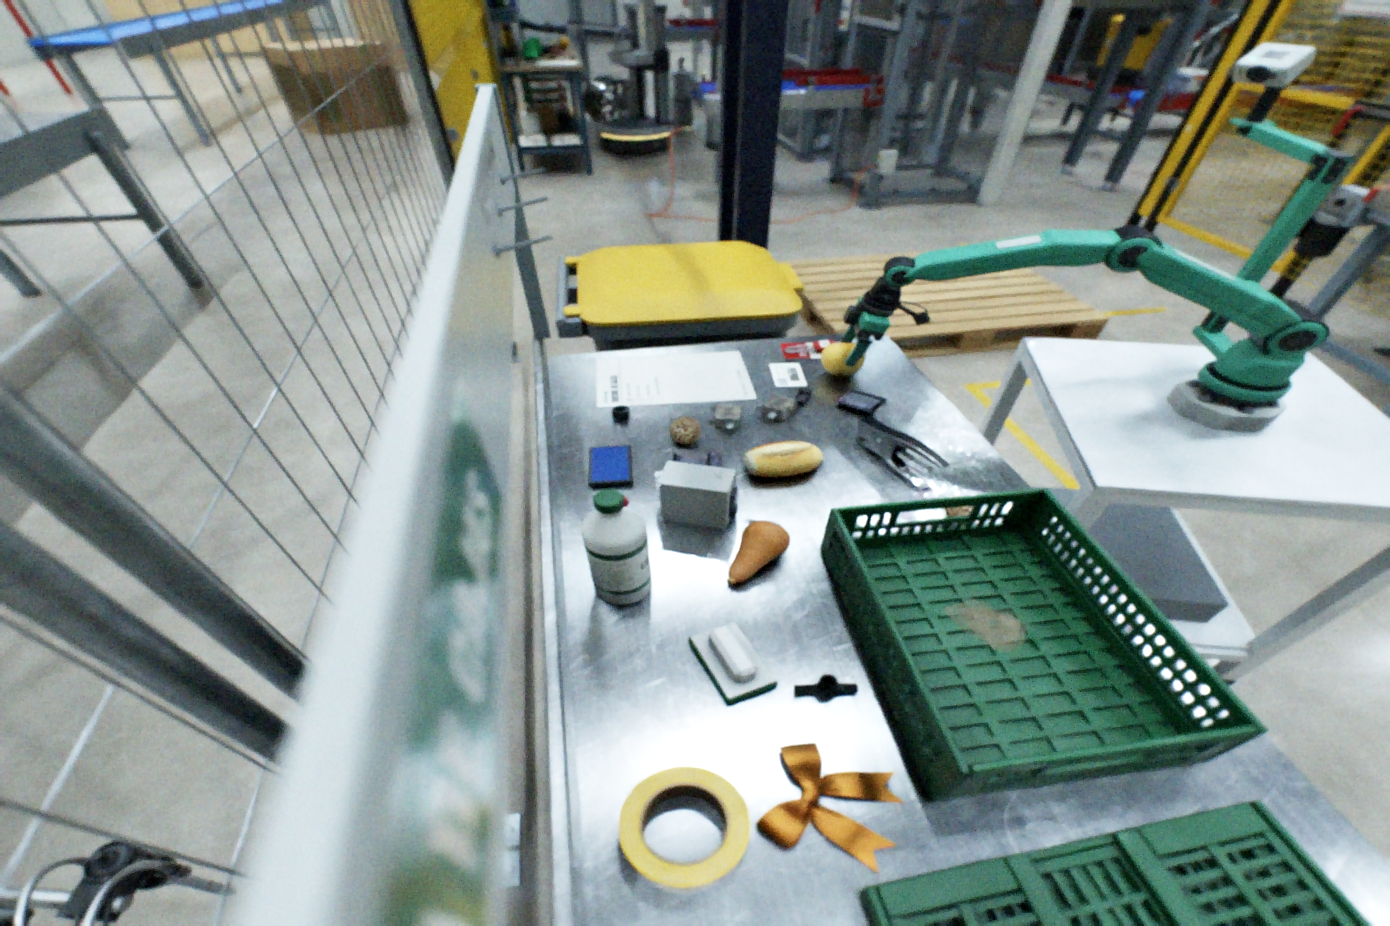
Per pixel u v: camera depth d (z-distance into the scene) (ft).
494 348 1.733
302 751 0.542
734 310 5.001
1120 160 15.784
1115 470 3.740
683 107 20.983
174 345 9.945
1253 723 2.112
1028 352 4.882
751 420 4.066
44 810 1.333
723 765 2.346
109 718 5.123
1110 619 2.698
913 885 1.970
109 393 8.870
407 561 0.745
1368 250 7.375
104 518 1.548
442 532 0.909
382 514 0.770
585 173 17.595
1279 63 3.905
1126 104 19.860
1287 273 10.965
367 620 0.648
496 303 1.933
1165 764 2.291
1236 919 1.948
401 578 0.716
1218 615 5.132
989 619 2.816
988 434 5.704
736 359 4.663
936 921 1.904
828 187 16.590
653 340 5.161
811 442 3.885
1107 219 14.638
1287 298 11.273
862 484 3.581
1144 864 2.016
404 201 15.637
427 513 0.857
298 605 6.007
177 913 4.088
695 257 5.615
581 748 2.396
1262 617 5.909
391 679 0.639
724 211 8.643
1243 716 2.144
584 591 2.982
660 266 5.454
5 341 10.042
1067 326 9.944
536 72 17.959
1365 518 3.600
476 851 0.817
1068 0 12.233
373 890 0.527
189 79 30.243
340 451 7.850
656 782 2.155
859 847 2.123
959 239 13.618
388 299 11.259
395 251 13.048
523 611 5.955
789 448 3.570
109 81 29.766
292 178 17.197
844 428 3.999
